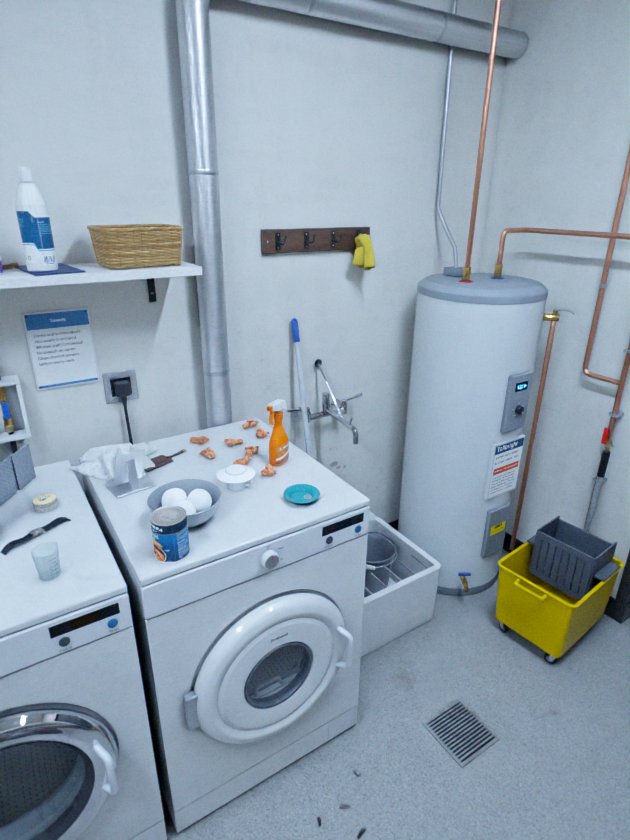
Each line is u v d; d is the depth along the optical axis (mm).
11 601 1185
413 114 2235
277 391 2327
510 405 2249
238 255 2023
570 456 2536
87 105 1606
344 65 2001
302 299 2241
